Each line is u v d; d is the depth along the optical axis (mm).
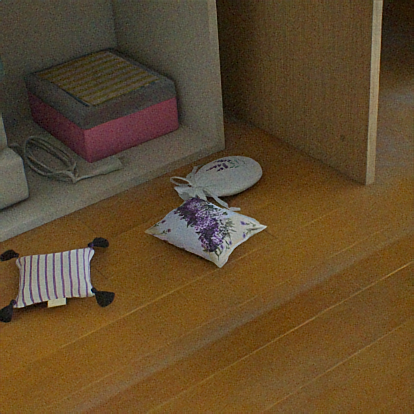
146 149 1346
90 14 1445
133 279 1093
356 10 1128
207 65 1285
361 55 1153
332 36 1186
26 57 1406
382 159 1310
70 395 928
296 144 1350
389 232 1148
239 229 1122
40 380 949
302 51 1251
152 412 900
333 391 910
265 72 1345
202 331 1002
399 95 1490
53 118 1366
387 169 1285
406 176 1265
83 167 1309
